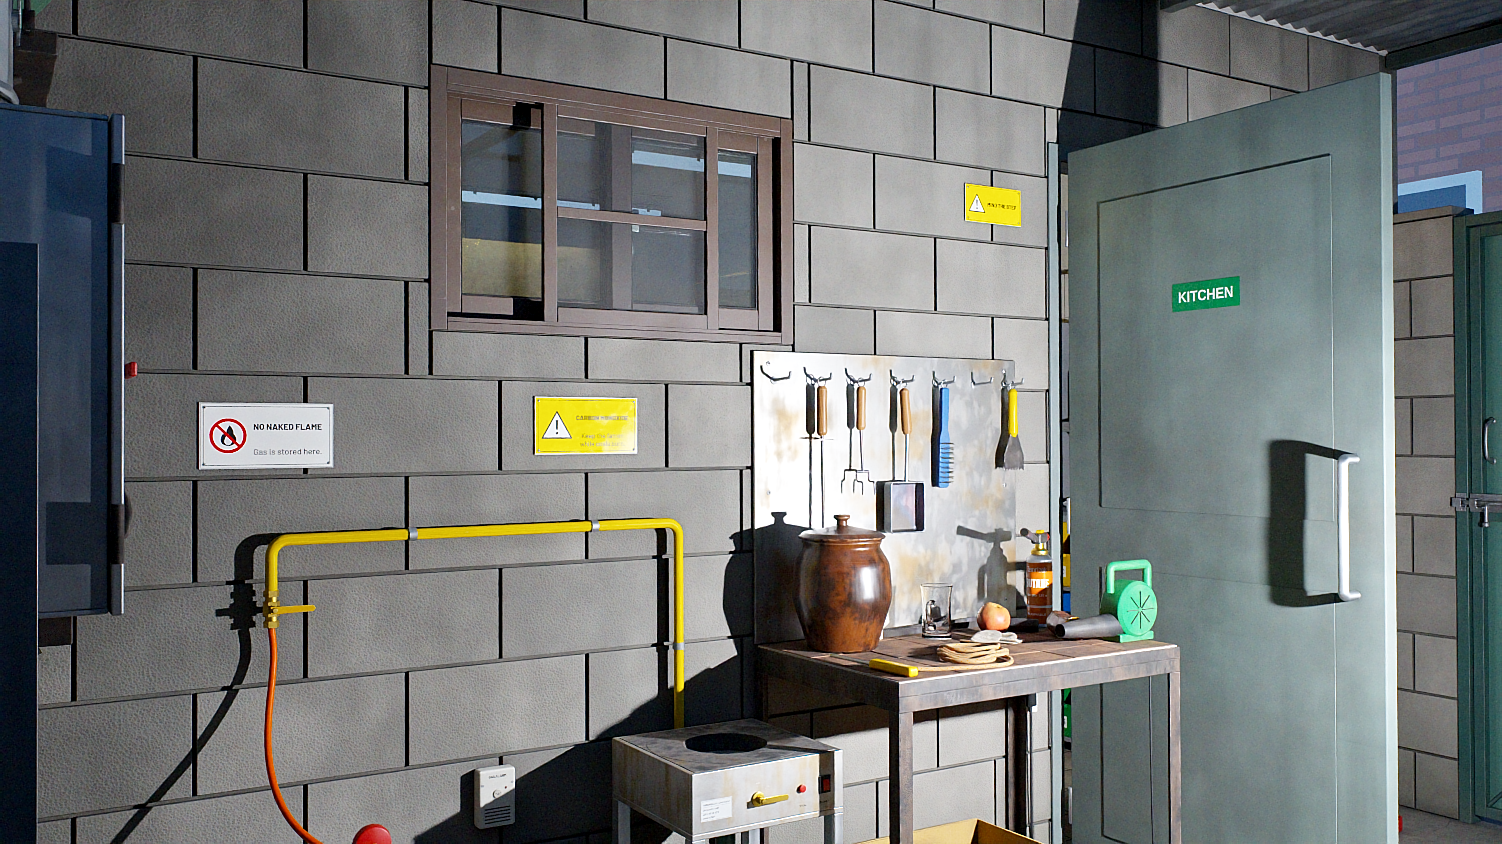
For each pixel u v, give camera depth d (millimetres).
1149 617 3051
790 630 3065
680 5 2936
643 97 2882
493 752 2678
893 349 3256
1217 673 3087
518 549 2713
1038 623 3191
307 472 2484
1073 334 3495
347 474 2535
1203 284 3124
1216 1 3922
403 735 2578
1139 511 3296
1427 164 6626
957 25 3383
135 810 2316
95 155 1260
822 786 2607
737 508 3004
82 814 2281
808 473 3098
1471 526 4144
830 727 3138
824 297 3143
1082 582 3465
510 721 2699
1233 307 3050
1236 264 3043
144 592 2329
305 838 2239
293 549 2468
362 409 2541
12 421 798
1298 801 2898
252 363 2432
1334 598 2823
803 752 2616
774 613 3041
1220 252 3082
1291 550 2917
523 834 2711
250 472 2427
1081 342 3470
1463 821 4145
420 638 2597
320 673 2491
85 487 1253
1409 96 6710
